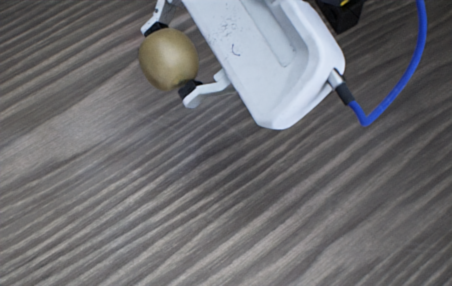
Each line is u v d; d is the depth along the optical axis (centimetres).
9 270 66.7
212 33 58.8
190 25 87.0
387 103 54.0
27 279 66.1
